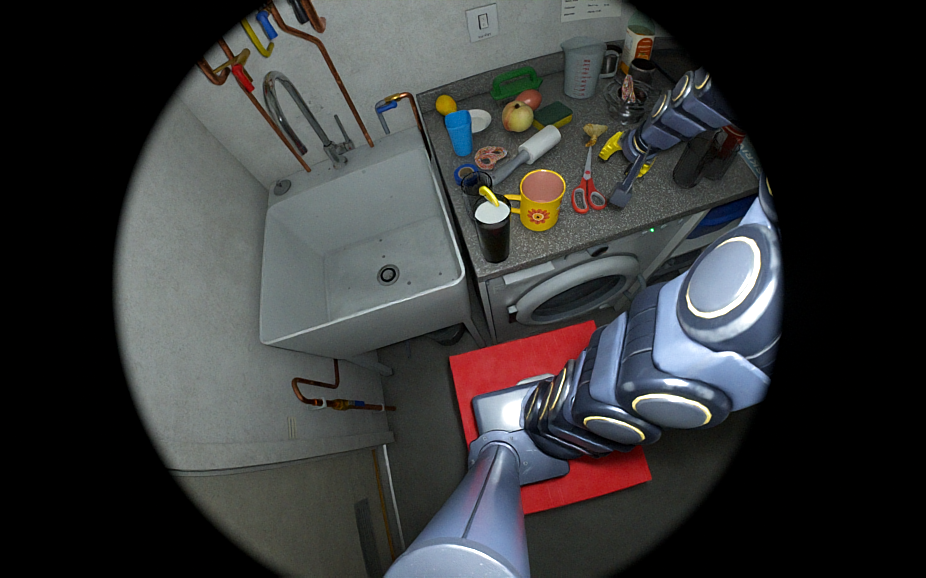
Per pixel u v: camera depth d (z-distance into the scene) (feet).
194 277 1.963
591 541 3.386
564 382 0.752
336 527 2.952
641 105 2.203
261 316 2.441
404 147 2.936
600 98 2.532
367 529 3.499
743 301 0.284
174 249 1.839
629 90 2.229
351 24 2.080
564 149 2.352
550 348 2.080
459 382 2.110
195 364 1.766
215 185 2.414
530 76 2.582
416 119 2.892
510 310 3.193
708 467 3.385
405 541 3.825
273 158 2.944
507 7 2.212
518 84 2.641
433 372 4.767
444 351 4.872
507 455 1.047
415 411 4.572
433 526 0.348
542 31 2.450
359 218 3.497
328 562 2.572
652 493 3.460
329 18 1.991
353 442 3.291
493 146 2.468
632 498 3.498
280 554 2.072
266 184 3.196
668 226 2.429
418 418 4.520
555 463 1.267
